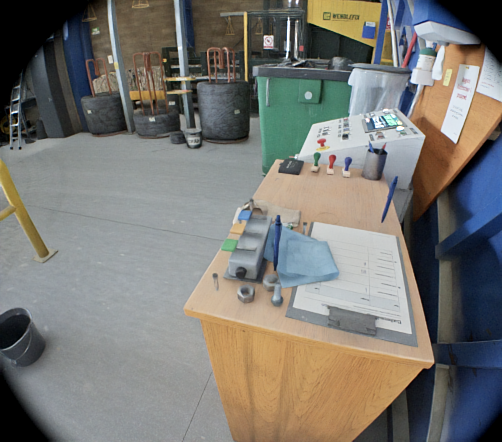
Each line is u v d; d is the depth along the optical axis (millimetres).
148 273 1878
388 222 699
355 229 664
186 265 1954
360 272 536
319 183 893
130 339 1440
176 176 3285
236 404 736
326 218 711
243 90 4039
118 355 1355
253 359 534
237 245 507
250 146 4306
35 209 2627
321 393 553
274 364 523
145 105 7871
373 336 415
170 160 3754
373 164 889
